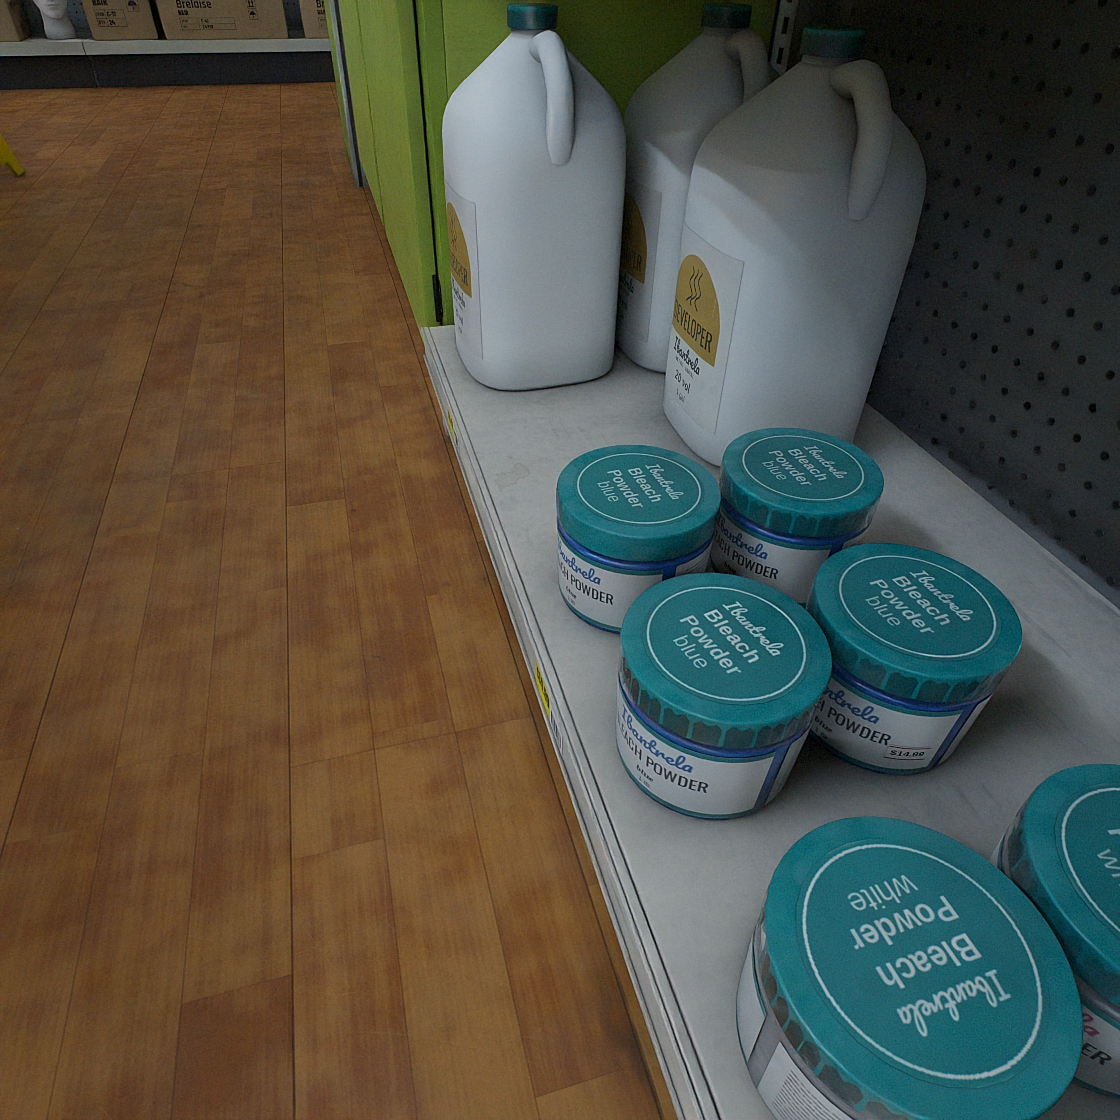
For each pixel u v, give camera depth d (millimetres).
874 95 471
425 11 697
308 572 757
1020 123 566
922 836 289
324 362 1118
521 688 646
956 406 671
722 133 540
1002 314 609
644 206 693
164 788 566
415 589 740
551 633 488
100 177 1893
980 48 589
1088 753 423
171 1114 412
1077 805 300
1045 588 529
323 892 508
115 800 558
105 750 591
